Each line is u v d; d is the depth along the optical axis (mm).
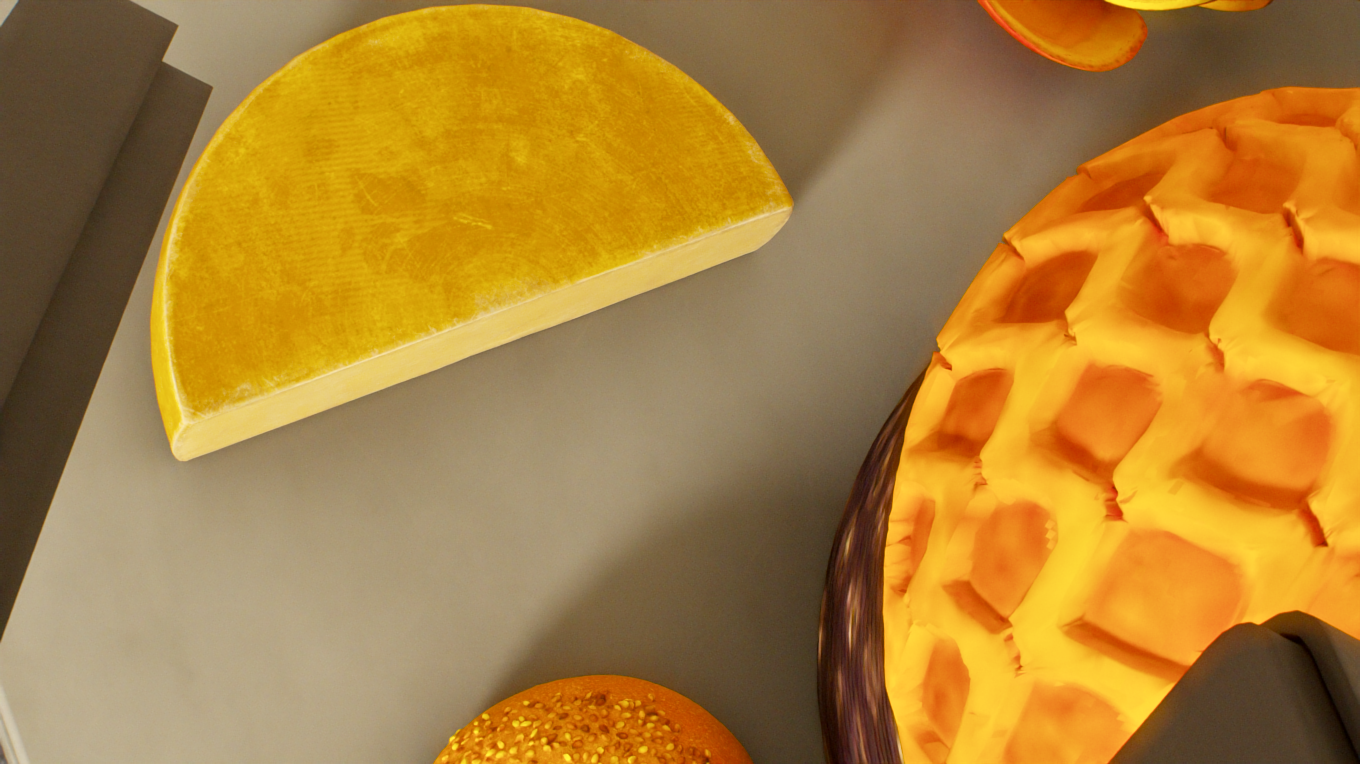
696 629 464
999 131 514
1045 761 366
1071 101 522
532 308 448
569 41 462
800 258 492
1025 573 375
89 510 437
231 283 426
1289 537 348
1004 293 416
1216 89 534
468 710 447
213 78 467
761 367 483
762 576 471
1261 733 83
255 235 430
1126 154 424
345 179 438
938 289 499
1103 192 422
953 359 410
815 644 470
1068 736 363
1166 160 416
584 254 447
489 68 455
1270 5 546
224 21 471
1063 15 520
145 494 440
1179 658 354
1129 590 360
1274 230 379
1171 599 356
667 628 462
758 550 472
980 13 522
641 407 473
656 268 463
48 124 62
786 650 468
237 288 426
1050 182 515
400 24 452
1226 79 536
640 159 457
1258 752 82
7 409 52
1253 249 378
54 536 433
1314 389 360
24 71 64
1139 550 362
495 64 455
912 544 405
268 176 435
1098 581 365
